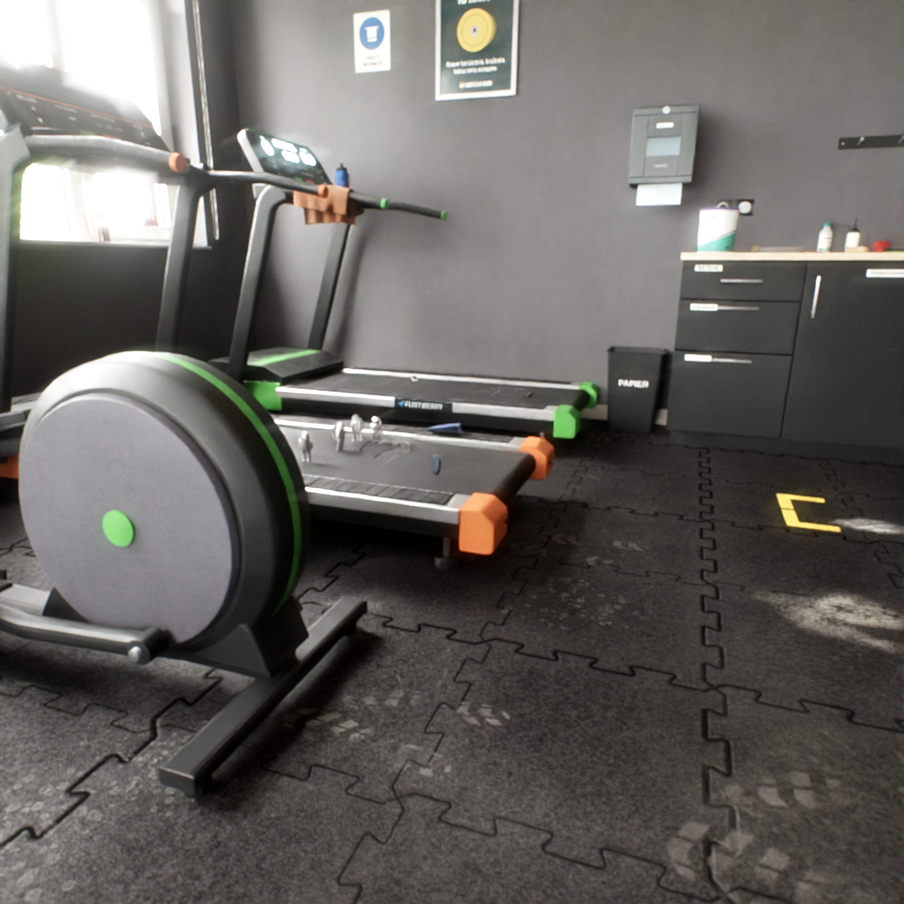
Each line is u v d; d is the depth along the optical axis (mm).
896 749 1230
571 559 1990
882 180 3077
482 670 1444
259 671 1301
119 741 1225
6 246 2054
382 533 2164
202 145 3780
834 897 943
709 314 3018
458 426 2482
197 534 1178
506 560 1978
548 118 3474
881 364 2848
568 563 1963
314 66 3814
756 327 2968
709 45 3163
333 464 2196
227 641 1267
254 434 1186
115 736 1238
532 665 1464
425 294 3944
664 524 2266
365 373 3992
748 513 2376
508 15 3408
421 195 3800
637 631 1605
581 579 1864
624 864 986
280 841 1018
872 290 2790
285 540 1209
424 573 1889
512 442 2443
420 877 961
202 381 1194
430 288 3925
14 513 2304
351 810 1076
